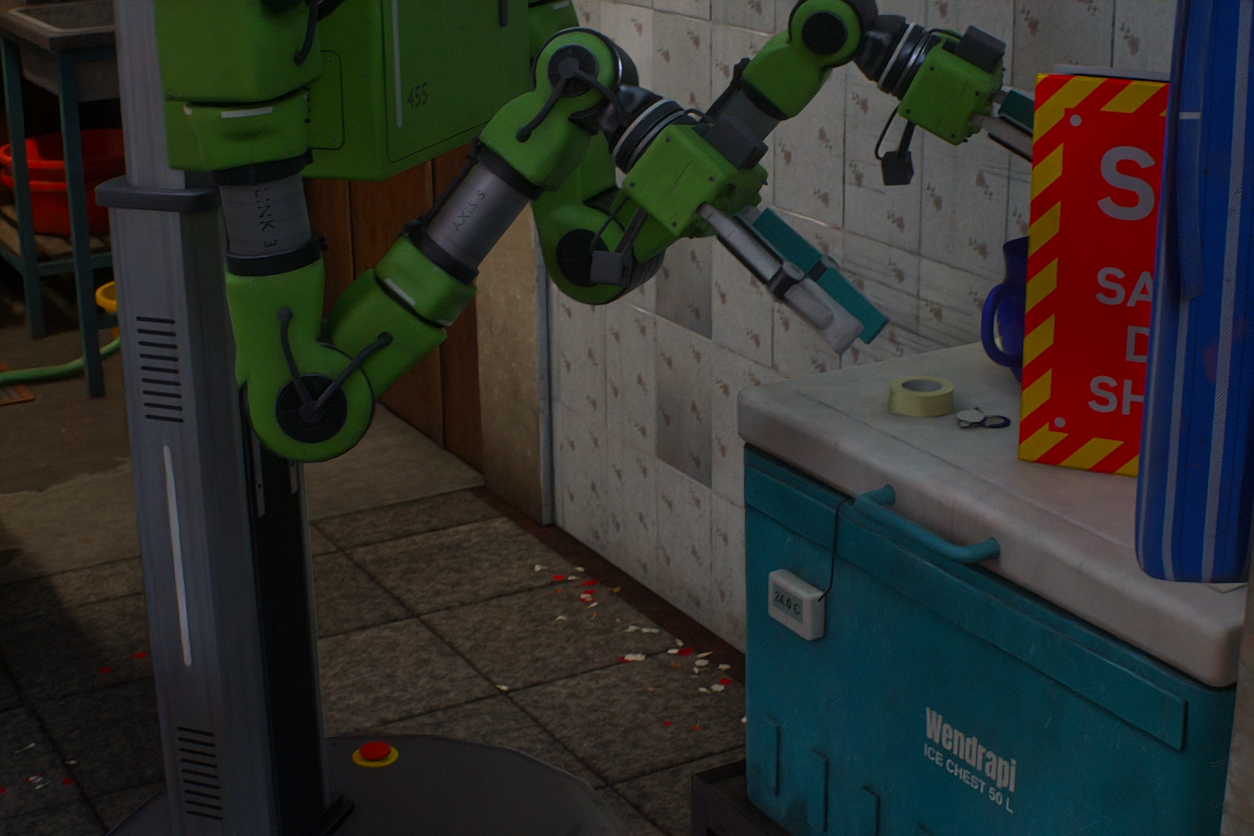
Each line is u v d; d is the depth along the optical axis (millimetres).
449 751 2081
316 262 1441
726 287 2750
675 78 2773
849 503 1646
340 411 1459
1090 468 1552
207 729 1789
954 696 1561
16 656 2897
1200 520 1154
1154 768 1365
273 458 1772
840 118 2446
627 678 2814
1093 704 1412
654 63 2816
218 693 1771
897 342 2423
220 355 1679
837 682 1710
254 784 1810
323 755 1919
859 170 2430
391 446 3749
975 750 1547
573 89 1419
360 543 3300
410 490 3529
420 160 1538
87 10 4269
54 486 3570
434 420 3752
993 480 1539
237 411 1705
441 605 3060
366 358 1460
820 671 1731
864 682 1673
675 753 2603
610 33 2912
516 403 3369
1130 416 1524
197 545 1728
